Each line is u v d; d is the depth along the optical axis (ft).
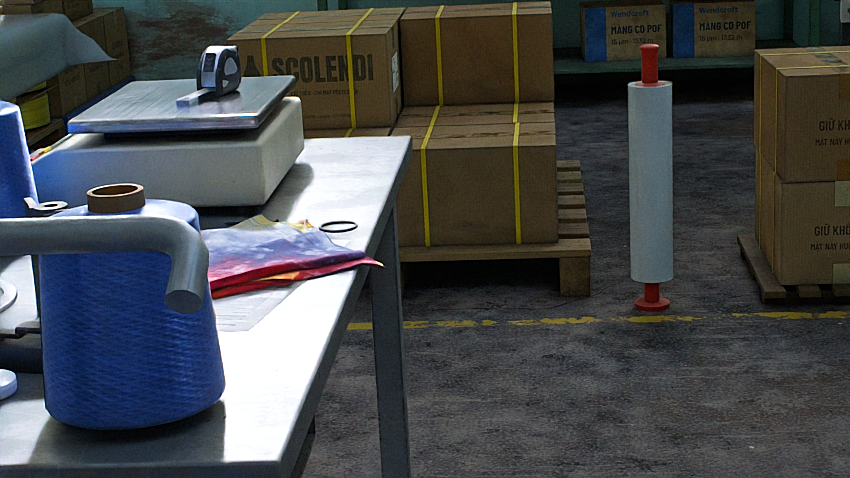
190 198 5.519
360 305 13.065
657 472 9.406
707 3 21.554
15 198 5.151
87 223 2.981
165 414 3.482
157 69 24.141
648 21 21.698
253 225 5.300
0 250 2.999
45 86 20.104
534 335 12.062
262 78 6.275
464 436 10.120
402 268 13.250
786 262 12.417
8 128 5.118
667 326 12.113
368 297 13.280
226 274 4.666
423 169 13.042
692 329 12.011
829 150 12.136
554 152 12.916
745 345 11.585
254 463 3.344
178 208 3.577
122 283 3.399
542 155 12.930
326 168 6.268
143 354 3.440
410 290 13.420
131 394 3.448
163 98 5.904
